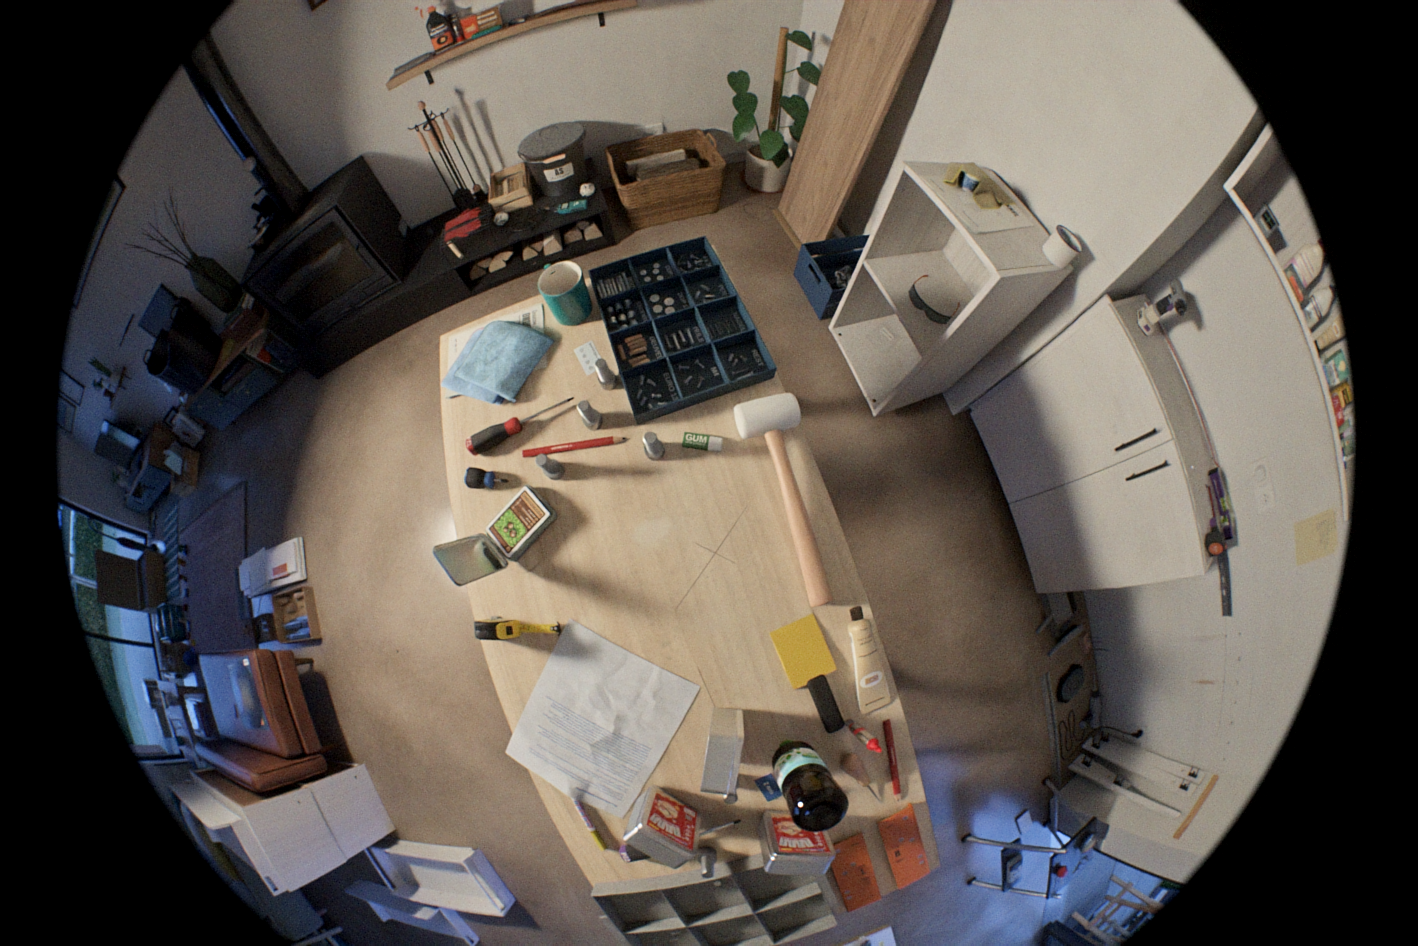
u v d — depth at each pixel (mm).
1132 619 921
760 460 623
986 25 483
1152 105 219
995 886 655
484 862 859
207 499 1306
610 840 424
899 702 501
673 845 338
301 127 697
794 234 1780
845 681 517
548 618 545
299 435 1459
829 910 356
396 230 1389
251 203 786
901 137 1110
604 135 1588
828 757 477
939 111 876
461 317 1641
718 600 558
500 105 1210
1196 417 558
